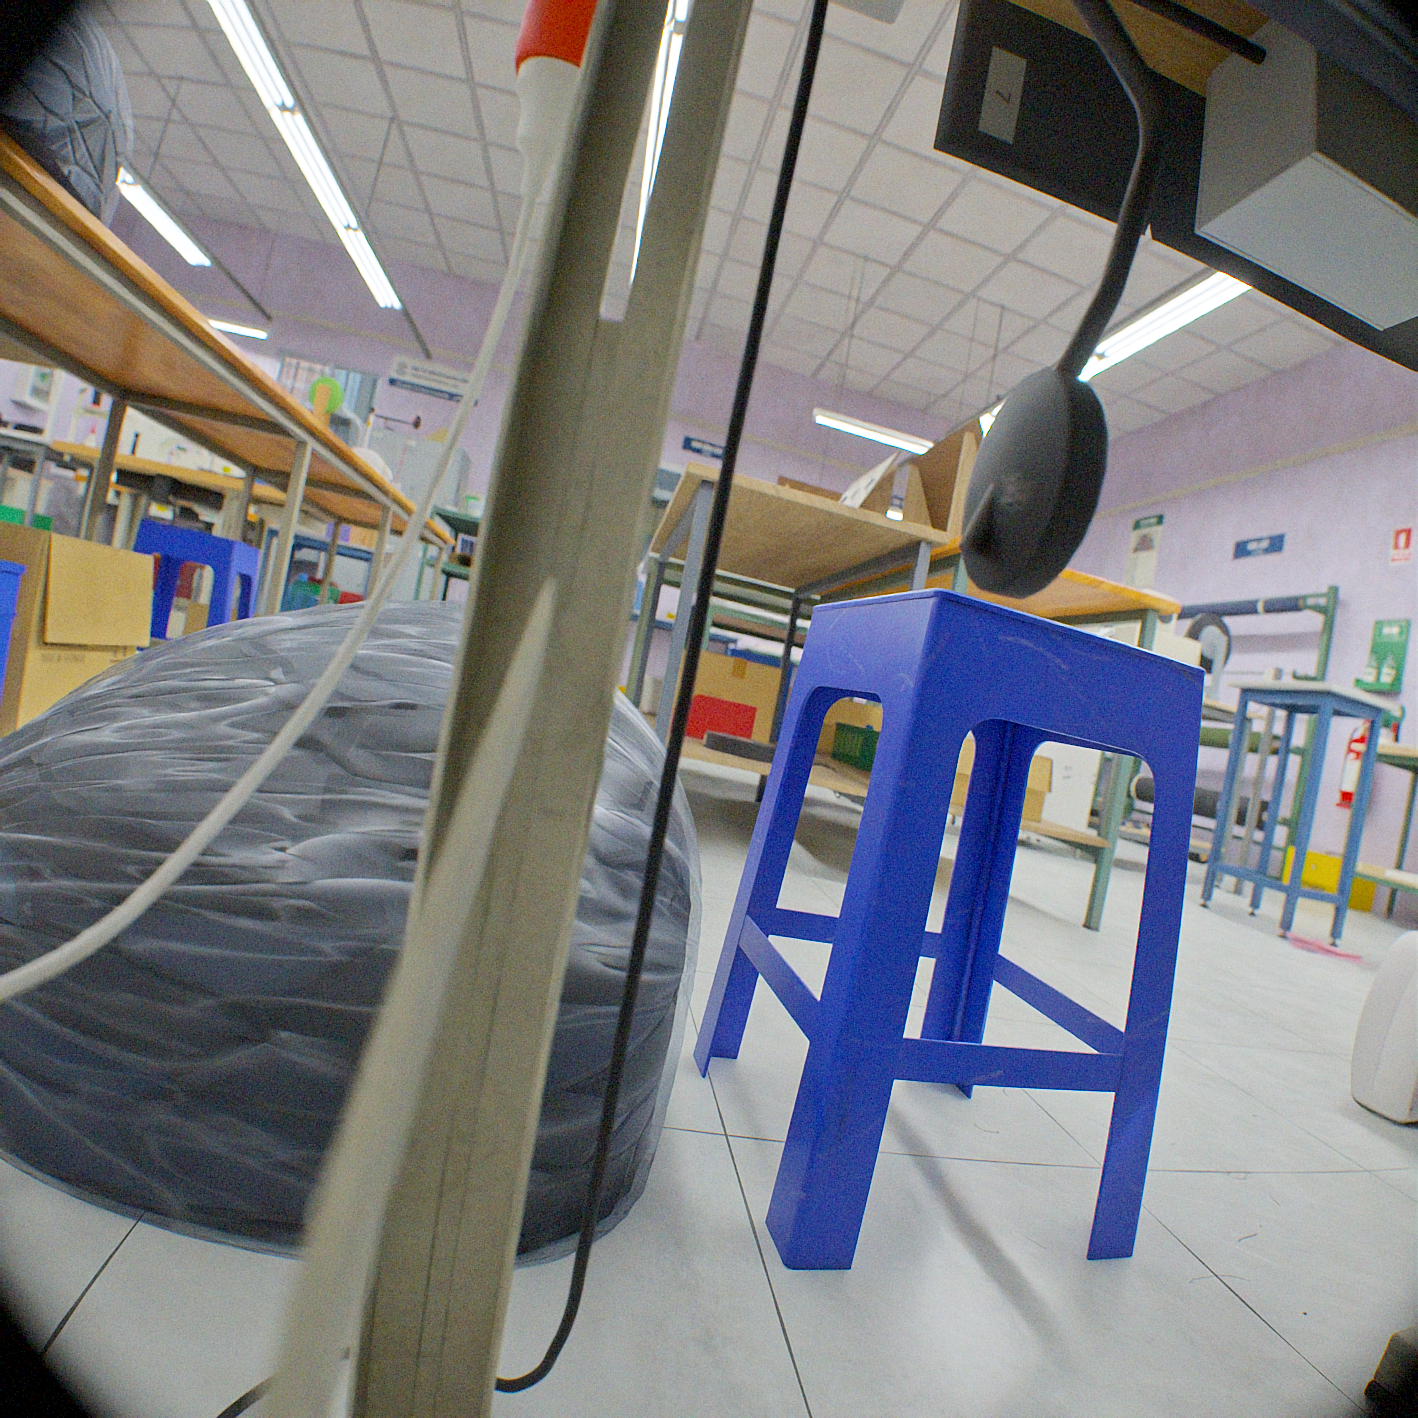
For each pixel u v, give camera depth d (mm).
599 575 282
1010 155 424
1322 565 4897
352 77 4582
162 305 1230
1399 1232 690
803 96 287
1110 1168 606
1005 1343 493
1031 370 6624
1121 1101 608
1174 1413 440
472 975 279
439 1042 278
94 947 202
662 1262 513
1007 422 310
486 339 308
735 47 257
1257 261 406
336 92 4752
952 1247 593
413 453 6788
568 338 277
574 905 258
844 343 6977
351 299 7060
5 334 1425
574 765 283
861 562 2311
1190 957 1920
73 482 6169
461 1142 280
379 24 4078
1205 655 3930
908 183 4651
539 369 275
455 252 6777
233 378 1535
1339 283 399
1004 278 5394
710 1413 398
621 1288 480
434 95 4668
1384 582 4408
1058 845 4141
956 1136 779
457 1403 283
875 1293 524
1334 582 4782
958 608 570
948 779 567
